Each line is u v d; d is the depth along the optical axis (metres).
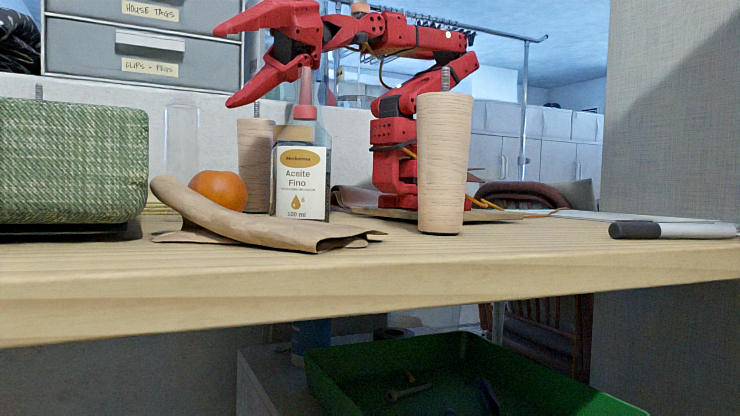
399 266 0.278
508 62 4.509
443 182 0.415
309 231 0.298
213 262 0.251
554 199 1.239
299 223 0.328
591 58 4.287
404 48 0.544
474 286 0.302
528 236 0.442
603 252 0.351
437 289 0.290
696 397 0.840
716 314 0.812
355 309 0.268
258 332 0.786
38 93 0.566
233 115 0.749
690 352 0.849
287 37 0.467
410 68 4.855
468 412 0.526
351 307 0.266
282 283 0.249
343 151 0.831
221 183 0.519
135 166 0.304
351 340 0.769
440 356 0.666
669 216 0.883
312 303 0.257
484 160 2.824
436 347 0.664
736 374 0.784
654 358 0.907
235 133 0.752
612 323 0.987
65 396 0.675
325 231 0.309
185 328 0.230
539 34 3.670
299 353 0.650
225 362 0.766
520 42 3.884
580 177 3.117
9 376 0.646
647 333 0.920
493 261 0.307
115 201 0.301
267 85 0.481
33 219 0.290
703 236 0.460
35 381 0.659
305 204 0.447
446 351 0.671
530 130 2.985
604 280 0.352
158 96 0.703
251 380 0.636
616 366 0.978
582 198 1.215
